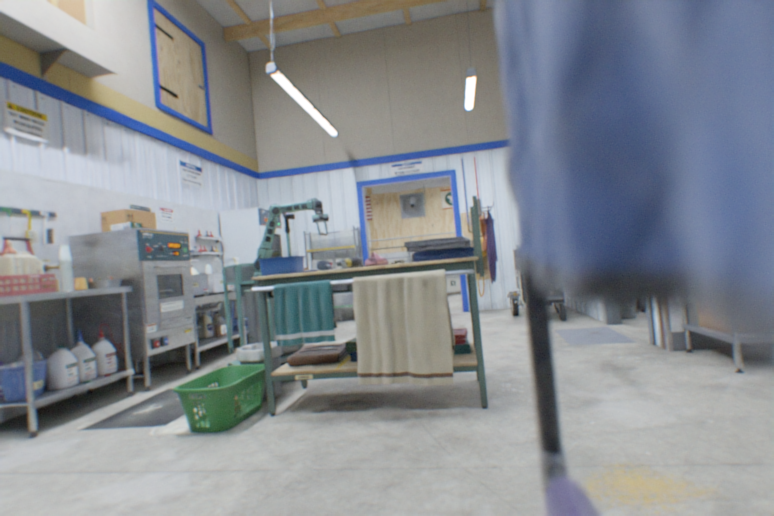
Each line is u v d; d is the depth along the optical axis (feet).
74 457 7.526
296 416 8.614
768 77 0.250
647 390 8.260
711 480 5.030
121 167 14.560
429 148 23.192
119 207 14.190
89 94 13.425
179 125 17.836
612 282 0.603
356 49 23.906
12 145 10.925
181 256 13.389
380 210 40.627
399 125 23.472
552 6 0.648
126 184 14.629
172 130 17.346
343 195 23.974
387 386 10.151
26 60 11.477
